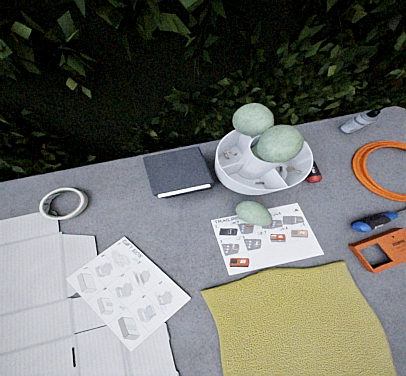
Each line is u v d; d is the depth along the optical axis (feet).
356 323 0.861
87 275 0.935
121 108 1.562
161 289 0.912
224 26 1.055
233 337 0.839
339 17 1.057
